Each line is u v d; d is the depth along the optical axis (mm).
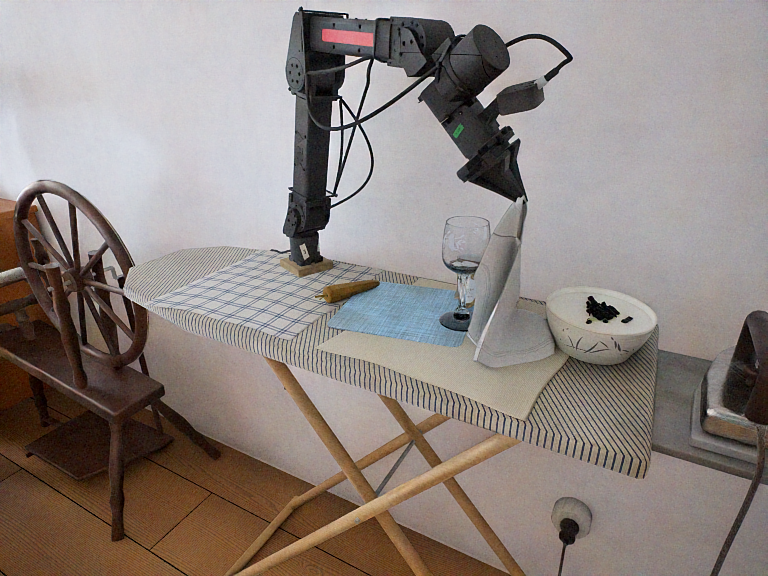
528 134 863
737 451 536
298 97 838
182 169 1331
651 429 563
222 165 1253
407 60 626
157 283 964
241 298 894
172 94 1246
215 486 1581
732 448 538
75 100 1446
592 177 838
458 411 610
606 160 818
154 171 1391
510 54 829
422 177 993
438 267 1053
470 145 634
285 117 1102
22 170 1738
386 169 1026
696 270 813
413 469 1327
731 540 543
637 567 1091
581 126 817
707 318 832
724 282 800
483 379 651
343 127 649
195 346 1619
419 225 1038
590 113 804
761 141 710
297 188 923
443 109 625
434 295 893
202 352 1612
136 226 1531
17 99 1590
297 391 882
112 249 1168
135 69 1277
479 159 635
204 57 1151
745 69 689
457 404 609
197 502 1523
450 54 591
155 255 1539
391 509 1437
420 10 874
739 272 785
